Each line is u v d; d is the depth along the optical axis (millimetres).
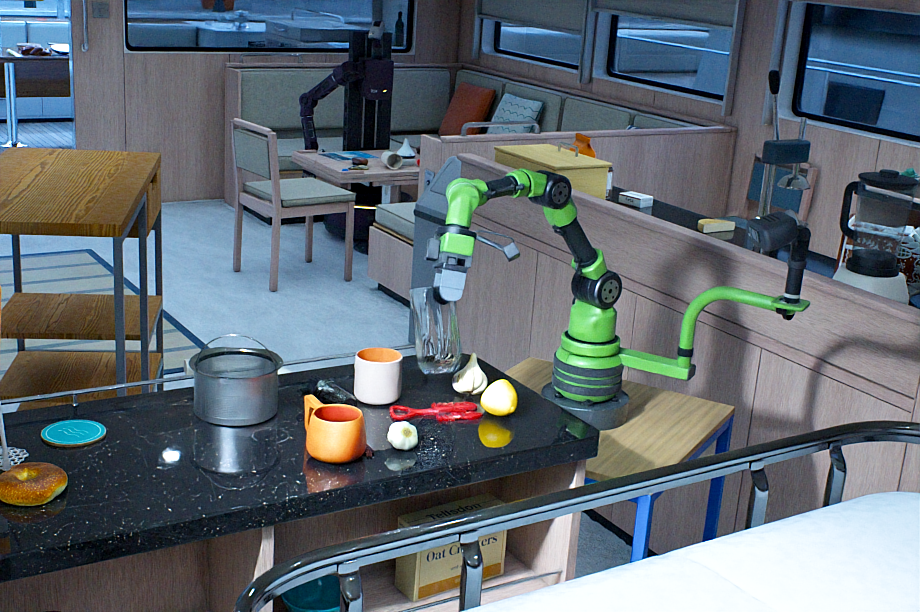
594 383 2355
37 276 5930
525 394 2124
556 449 1925
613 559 3596
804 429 2992
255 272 6262
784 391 3036
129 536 1570
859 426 1585
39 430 1846
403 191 7597
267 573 1128
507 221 4027
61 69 9325
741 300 2227
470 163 4164
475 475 1851
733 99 6197
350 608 1188
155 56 7309
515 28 12245
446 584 2035
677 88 6677
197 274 6159
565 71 7383
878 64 8053
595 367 2348
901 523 1393
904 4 5180
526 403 2084
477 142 5381
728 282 3164
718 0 6190
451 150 5322
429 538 1239
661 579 1237
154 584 1872
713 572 1258
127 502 1641
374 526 2066
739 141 6193
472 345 4309
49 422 1877
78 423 1868
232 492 1689
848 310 2832
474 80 8020
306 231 6458
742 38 6096
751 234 2132
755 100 6067
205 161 7677
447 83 8167
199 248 6640
